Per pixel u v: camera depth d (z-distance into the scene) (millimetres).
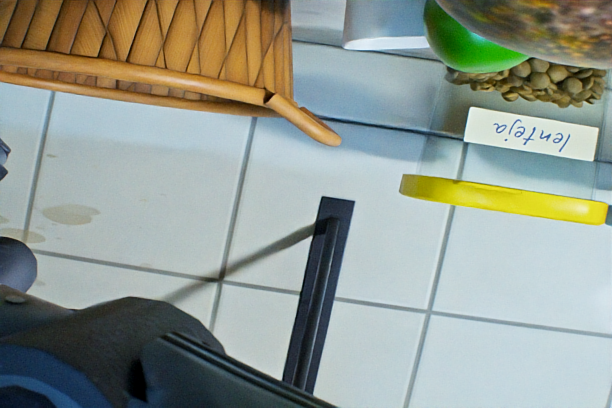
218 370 81
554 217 434
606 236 615
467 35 314
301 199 622
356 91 606
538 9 103
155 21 364
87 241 629
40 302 91
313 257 621
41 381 75
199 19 374
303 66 606
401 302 622
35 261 170
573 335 619
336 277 621
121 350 81
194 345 85
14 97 627
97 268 629
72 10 357
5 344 76
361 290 623
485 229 618
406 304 622
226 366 83
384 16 355
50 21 356
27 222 630
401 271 621
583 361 619
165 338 84
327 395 627
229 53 384
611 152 601
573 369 620
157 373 78
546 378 621
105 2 359
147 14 363
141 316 89
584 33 105
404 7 355
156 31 364
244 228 624
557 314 619
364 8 358
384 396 626
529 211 433
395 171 619
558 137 439
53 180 628
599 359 619
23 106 627
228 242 625
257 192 623
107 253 629
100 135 625
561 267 617
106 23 357
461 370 623
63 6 357
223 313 627
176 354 81
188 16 371
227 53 383
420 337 623
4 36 357
